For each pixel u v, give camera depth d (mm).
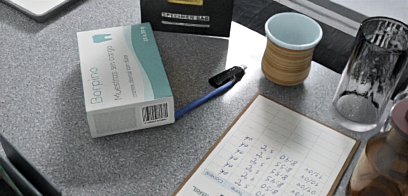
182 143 589
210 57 713
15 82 655
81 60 617
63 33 740
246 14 2347
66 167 555
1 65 679
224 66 700
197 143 591
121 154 573
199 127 610
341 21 1203
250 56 719
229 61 709
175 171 558
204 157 571
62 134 591
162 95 569
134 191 535
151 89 577
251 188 540
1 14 769
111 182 543
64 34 738
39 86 652
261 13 2359
